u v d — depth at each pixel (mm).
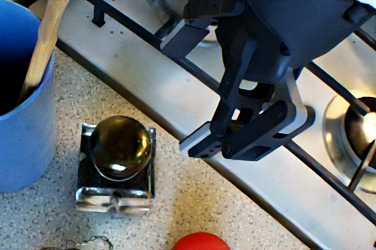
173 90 550
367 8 213
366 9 212
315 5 214
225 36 296
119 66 563
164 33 535
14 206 485
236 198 488
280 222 505
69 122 524
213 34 514
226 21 296
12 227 475
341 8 208
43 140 435
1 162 418
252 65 271
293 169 509
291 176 505
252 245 466
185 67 520
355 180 458
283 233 471
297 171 508
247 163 512
